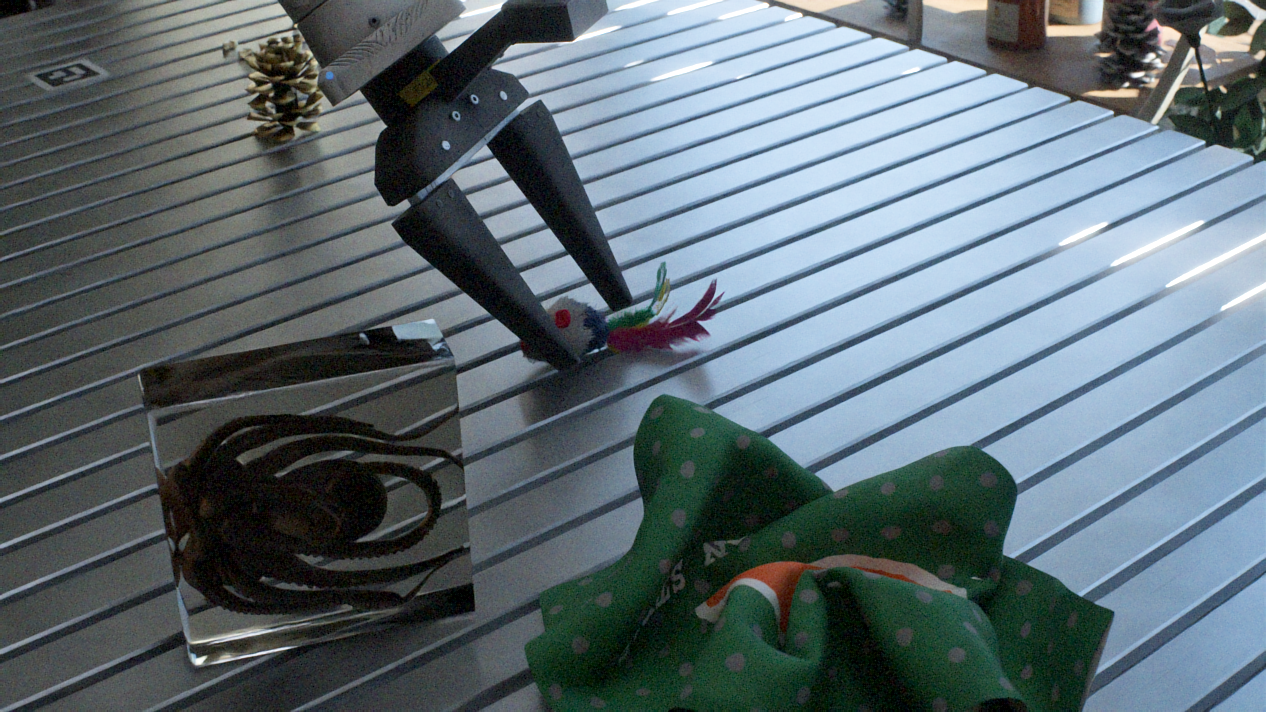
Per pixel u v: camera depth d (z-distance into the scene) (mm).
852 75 1586
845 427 1056
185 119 1541
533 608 920
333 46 1053
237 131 1511
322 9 1047
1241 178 1368
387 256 1281
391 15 1048
